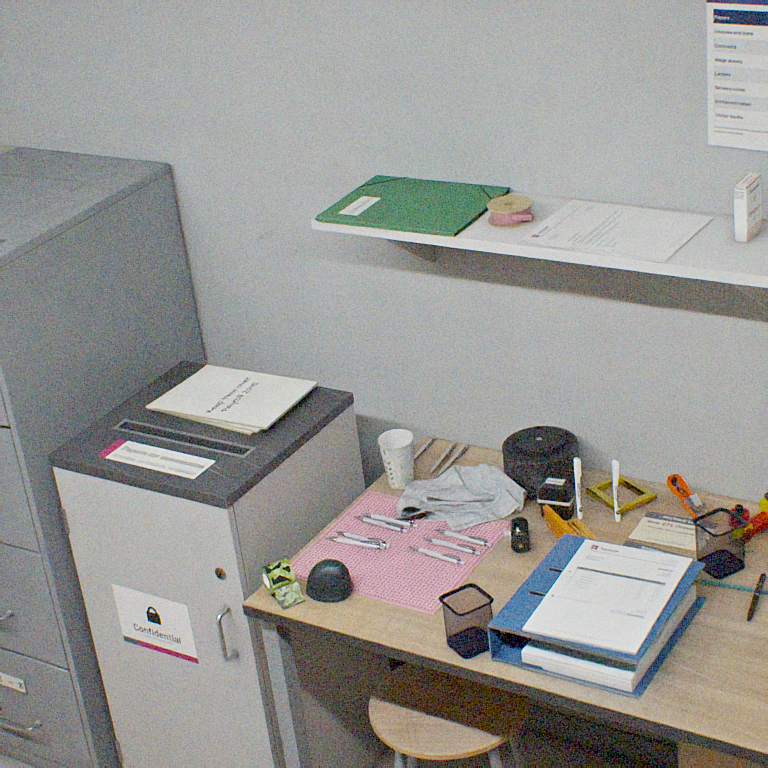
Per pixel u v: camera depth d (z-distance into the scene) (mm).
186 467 3335
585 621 2865
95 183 3683
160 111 3718
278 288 3761
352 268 3614
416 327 3589
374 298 3618
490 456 3574
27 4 3796
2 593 3761
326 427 3482
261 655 3403
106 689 3722
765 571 3073
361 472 3630
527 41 3129
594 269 3273
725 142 2992
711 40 2926
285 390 3553
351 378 3761
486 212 3208
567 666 2853
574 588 2957
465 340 3531
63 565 3651
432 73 3277
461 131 3300
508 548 3244
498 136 3258
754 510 3262
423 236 3154
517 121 3219
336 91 3426
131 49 3684
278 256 3717
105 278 3627
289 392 3542
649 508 3312
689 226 3018
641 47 3007
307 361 3812
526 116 3203
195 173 3744
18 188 3714
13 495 3571
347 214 3260
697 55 2954
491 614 2931
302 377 3844
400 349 3642
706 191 3063
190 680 3536
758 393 3194
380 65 3337
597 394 3404
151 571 3442
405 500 3404
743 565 3082
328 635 3086
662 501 3331
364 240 3561
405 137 3382
